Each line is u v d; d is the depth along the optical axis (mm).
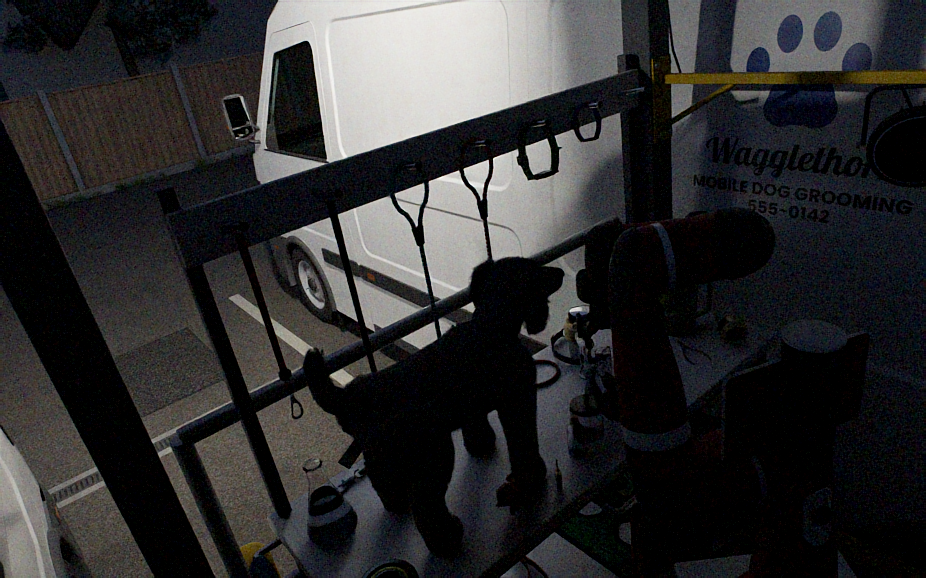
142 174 11935
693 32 1852
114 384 1026
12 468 2242
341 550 1238
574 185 2384
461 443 1479
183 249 1069
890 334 1676
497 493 1224
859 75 1346
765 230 883
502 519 1247
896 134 1302
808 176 1705
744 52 1751
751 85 1760
